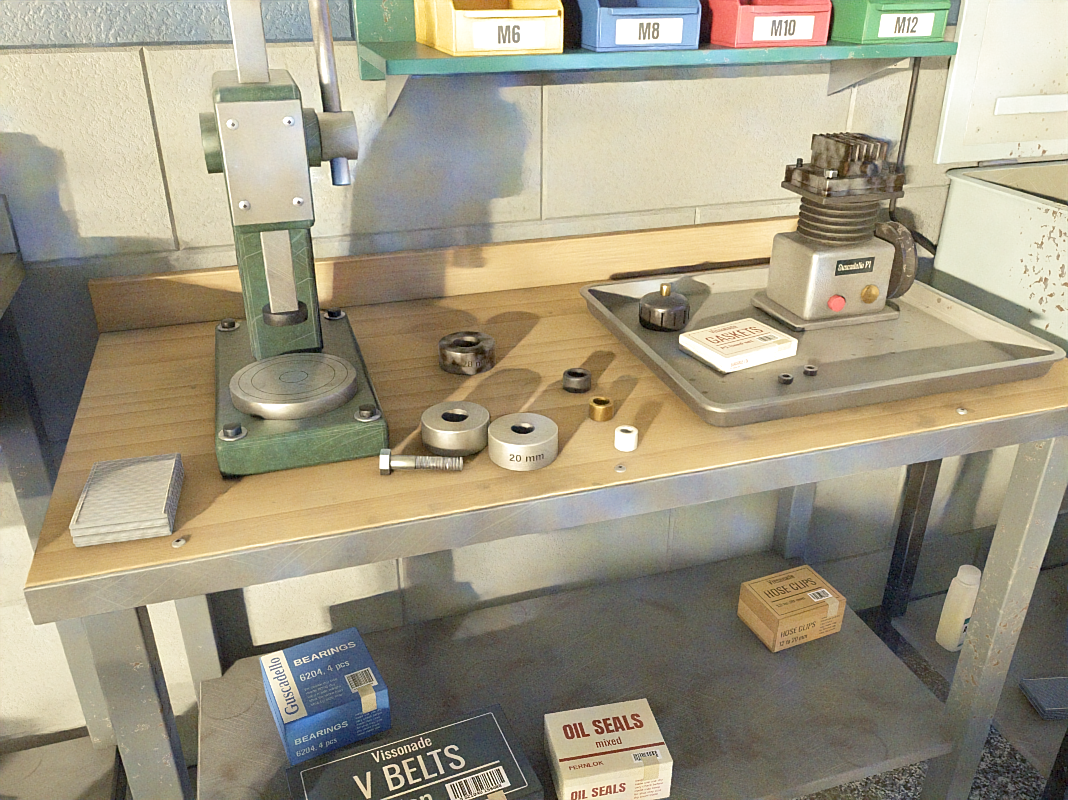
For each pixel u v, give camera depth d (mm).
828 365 930
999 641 1047
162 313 1029
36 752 1211
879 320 1041
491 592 1388
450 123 1059
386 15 975
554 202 1142
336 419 756
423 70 833
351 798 979
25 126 927
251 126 659
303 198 693
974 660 1077
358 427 750
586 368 934
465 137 1071
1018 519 981
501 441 743
